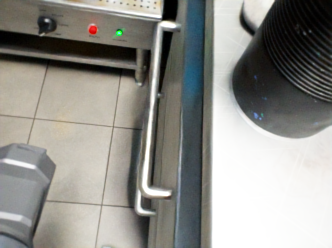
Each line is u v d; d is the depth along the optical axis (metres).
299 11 0.168
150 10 0.811
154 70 0.522
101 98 1.202
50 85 1.198
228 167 0.248
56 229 1.004
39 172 0.257
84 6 0.784
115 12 0.795
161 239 0.516
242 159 0.252
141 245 1.015
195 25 0.510
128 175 1.098
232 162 0.250
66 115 1.158
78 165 1.091
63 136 1.126
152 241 0.709
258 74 0.221
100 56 1.094
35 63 1.227
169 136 0.566
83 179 1.075
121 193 1.071
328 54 0.165
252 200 0.240
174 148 0.466
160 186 0.649
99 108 1.185
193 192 0.403
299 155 0.259
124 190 1.076
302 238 0.233
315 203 0.245
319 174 0.255
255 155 0.254
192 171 0.413
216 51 0.291
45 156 0.272
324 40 0.162
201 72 0.476
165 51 1.323
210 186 0.242
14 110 1.142
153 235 0.698
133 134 1.160
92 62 1.096
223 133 0.259
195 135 0.434
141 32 0.864
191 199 0.399
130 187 1.083
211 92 0.275
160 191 0.444
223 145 0.255
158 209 0.638
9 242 0.215
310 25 0.164
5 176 0.255
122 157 1.121
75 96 1.192
